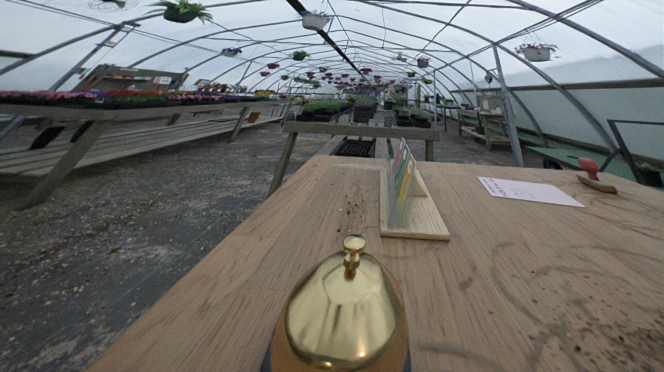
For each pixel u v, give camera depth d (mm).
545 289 175
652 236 257
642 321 153
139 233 1052
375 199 308
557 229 260
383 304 123
